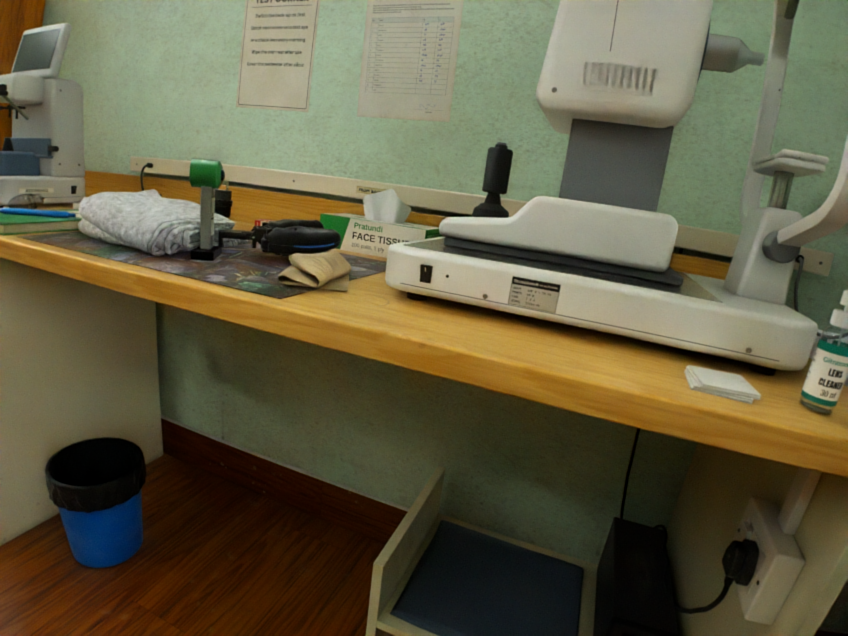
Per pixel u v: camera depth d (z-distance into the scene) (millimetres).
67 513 908
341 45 968
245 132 1096
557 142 867
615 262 507
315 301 491
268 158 1089
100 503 906
